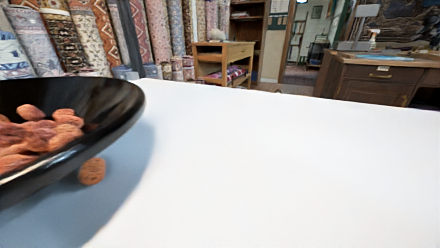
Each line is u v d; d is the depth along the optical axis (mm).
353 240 121
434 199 153
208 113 328
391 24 2727
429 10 2500
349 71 1276
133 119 156
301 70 5575
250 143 234
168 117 310
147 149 220
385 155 211
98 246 117
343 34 3406
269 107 359
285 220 134
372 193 159
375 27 2814
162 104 372
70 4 849
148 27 1518
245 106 364
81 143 108
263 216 137
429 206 147
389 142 239
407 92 1192
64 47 846
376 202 150
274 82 3906
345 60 1241
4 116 235
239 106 364
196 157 205
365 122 296
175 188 162
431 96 1594
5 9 695
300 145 230
